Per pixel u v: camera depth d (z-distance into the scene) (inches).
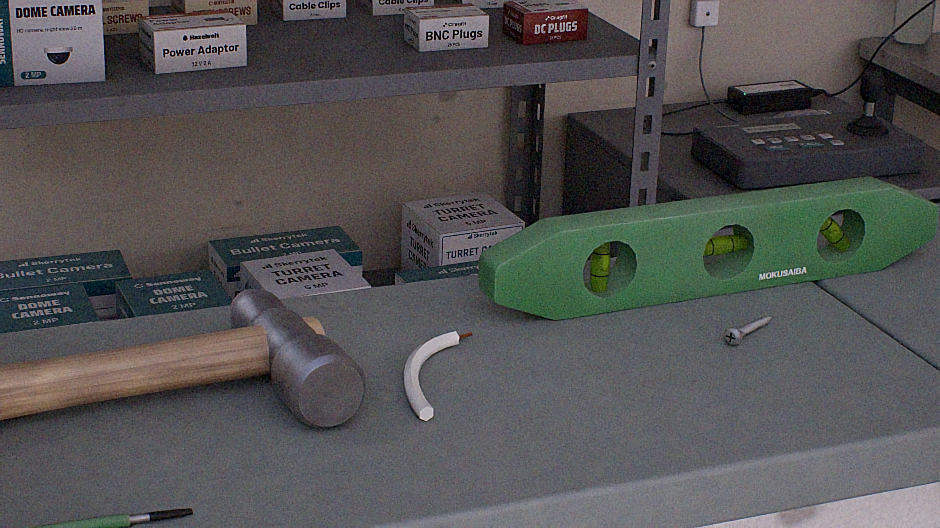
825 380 28.18
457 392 27.38
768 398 27.52
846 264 32.14
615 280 30.66
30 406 25.58
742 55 108.57
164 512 23.53
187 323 29.45
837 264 32.05
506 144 104.70
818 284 32.08
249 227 100.47
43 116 77.07
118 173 96.39
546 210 107.39
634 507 25.05
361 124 100.72
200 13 83.82
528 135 104.26
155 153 96.76
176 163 97.43
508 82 84.94
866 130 96.61
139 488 24.34
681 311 30.55
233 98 80.03
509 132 104.48
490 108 103.43
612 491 24.81
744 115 105.33
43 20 78.24
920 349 29.43
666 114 104.73
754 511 25.92
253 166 99.19
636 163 89.15
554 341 29.24
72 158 95.11
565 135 105.97
